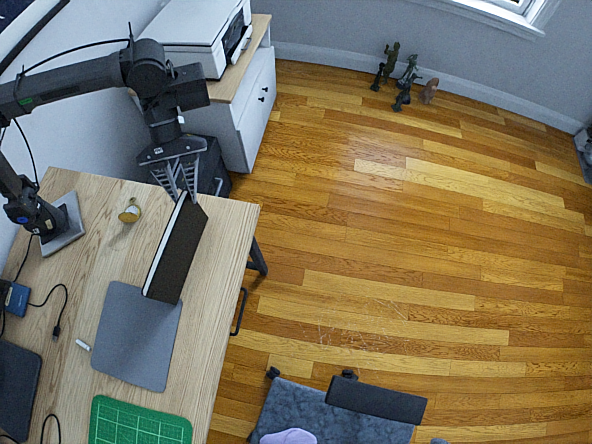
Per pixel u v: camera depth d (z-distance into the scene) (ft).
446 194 4.971
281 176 5.019
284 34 5.621
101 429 1.478
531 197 5.016
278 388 2.417
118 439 1.463
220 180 3.951
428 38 4.955
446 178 5.102
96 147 3.063
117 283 1.889
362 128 5.472
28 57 1.804
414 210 4.833
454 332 4.046
